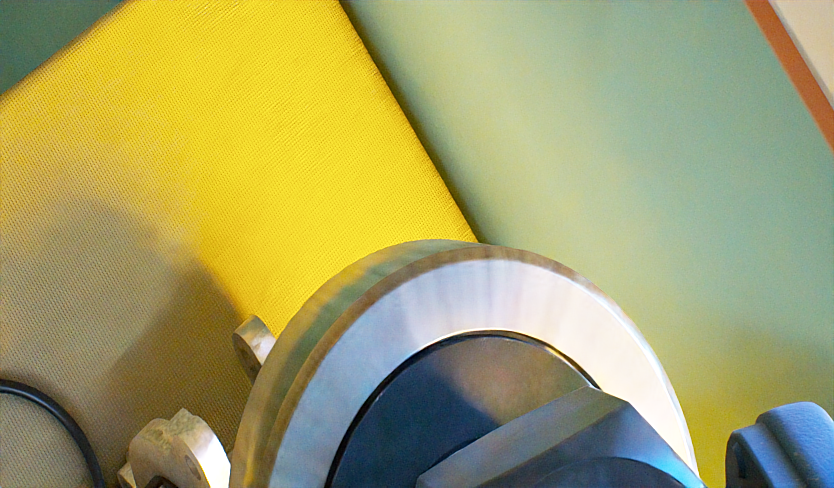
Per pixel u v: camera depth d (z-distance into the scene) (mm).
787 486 141
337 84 518
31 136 479
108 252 478
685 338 459
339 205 508
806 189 382
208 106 501
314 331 182
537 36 451
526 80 467
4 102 479
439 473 147
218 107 502
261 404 188
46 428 458
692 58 396
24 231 471
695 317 449
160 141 492
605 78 432
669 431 185
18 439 455
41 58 893
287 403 175
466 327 179
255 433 185
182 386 475
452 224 520
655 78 412
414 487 177
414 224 515
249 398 200
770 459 146
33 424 458
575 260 491
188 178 492
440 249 182
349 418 176
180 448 378
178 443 377
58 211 476
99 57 492
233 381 481
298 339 188
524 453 141
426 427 177
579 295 182
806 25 312
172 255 484
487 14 468
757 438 149
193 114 498
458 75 500
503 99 483
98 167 483
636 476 139
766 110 381
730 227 415
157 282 481
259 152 503
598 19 422
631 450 140
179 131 495
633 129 432
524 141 484
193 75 502
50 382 462
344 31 524
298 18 519
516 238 517
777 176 389
